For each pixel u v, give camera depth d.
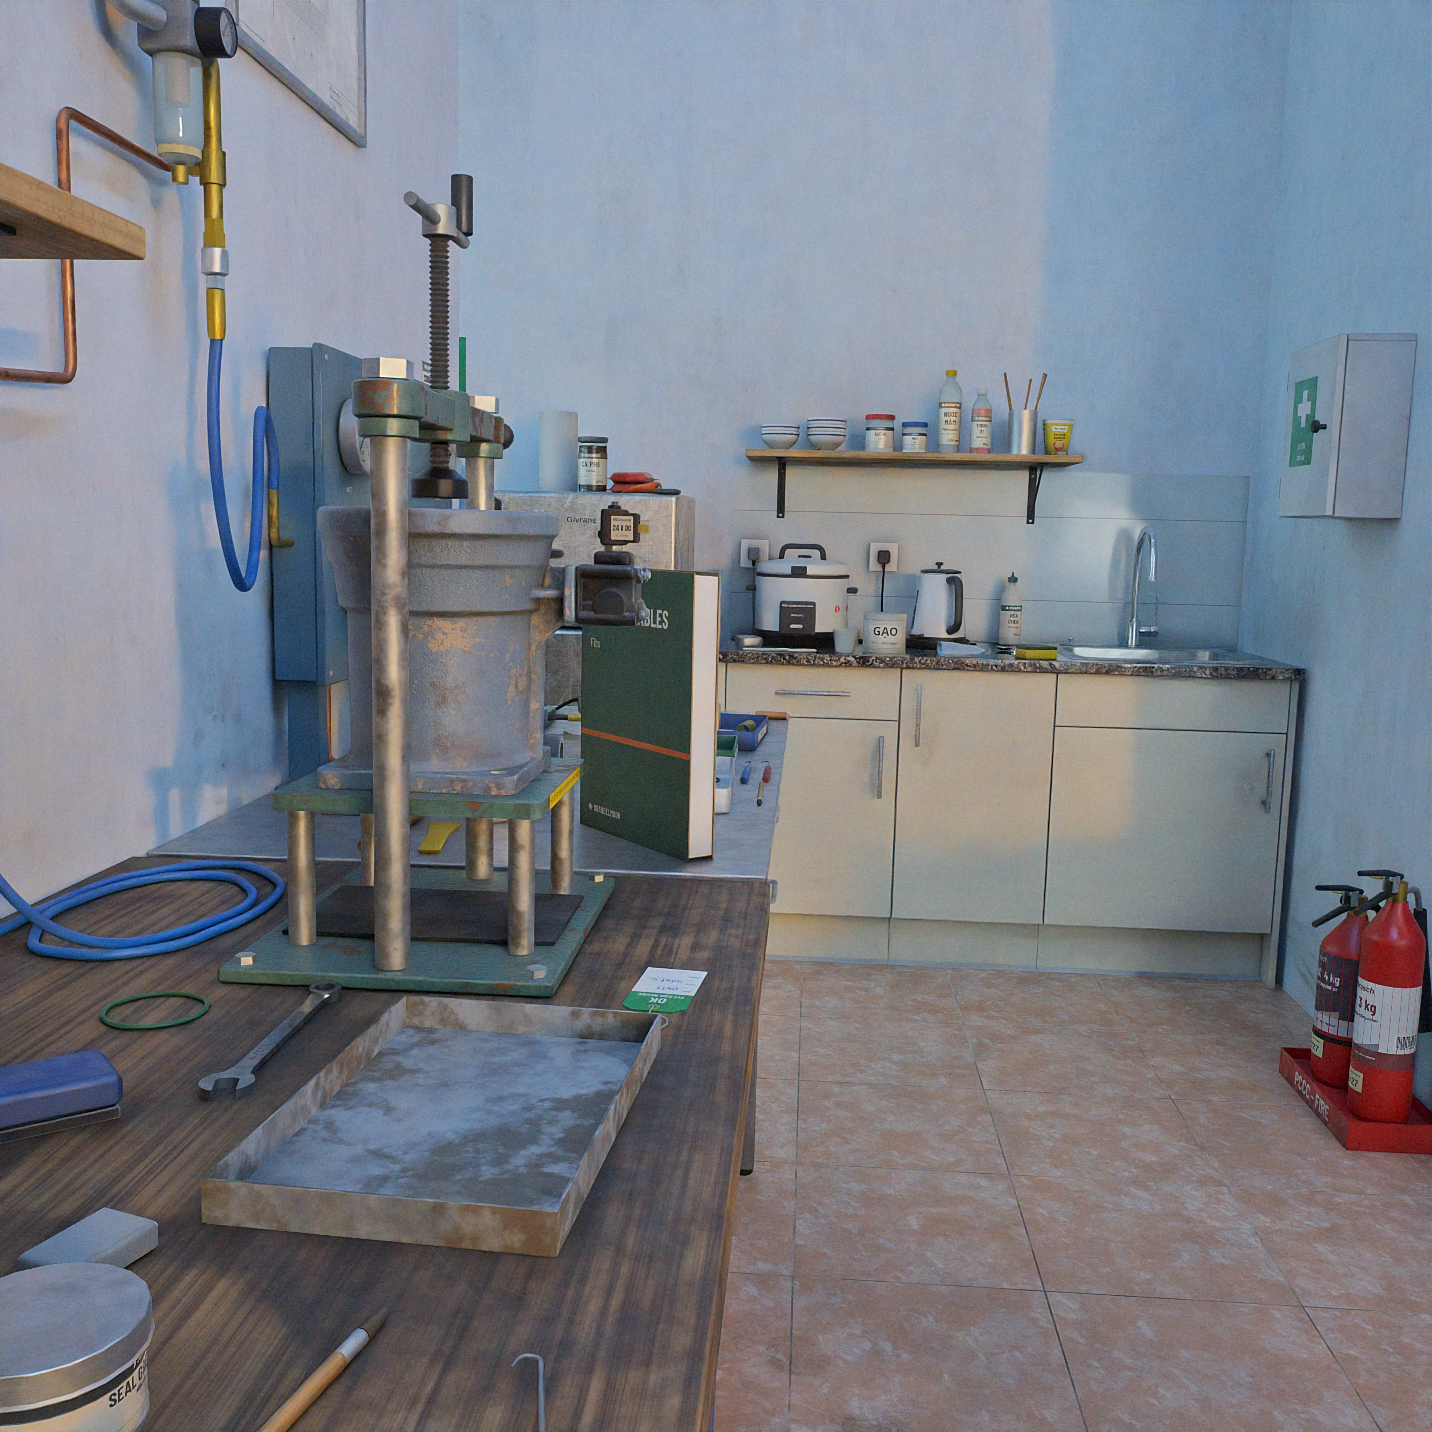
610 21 4.019
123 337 1.282
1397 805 3.020
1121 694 3.616
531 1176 0.689
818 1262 2.251
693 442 4.161
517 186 4.098
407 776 0.960
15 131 1.101
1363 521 3.259
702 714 1.345
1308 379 3.194
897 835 3.707
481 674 1.025
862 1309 2.118
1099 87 3.950
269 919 1.128
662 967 1.029
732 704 3.691
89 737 1.245
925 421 4.106
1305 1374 1.979
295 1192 0.630
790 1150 2.657
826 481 4.144
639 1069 0.801
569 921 1.101
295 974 0.964
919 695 3.609
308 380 1.593
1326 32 3.609
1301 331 3.723
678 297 4.108
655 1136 0.742
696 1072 0.831
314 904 1.025
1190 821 3.647
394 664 0.941
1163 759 3.631
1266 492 3.969
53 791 1.189
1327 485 3.056
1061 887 3.694
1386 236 3.181
